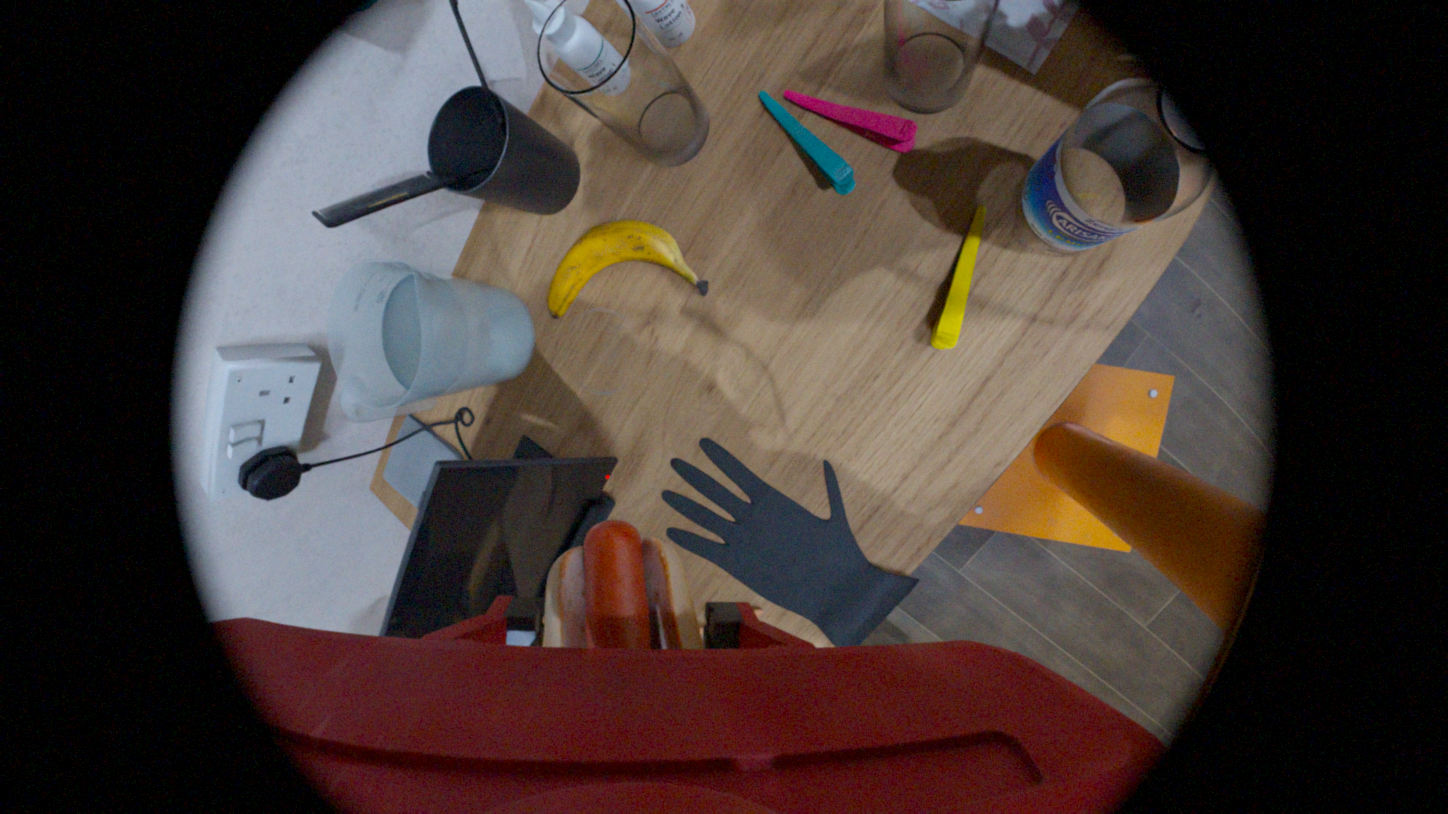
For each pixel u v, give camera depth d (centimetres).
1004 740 8.4
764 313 41.1
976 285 36.0
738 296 41.5
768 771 7.5
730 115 39.2
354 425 50.7
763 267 40.5
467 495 34.6
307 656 8.3
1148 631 113.7
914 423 39.0
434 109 36.2
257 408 35.3
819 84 36.8
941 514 39.5
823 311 39.6
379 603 78.4
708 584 46.8
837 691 9.6
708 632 15.6
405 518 57.8
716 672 10.0
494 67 38.1
